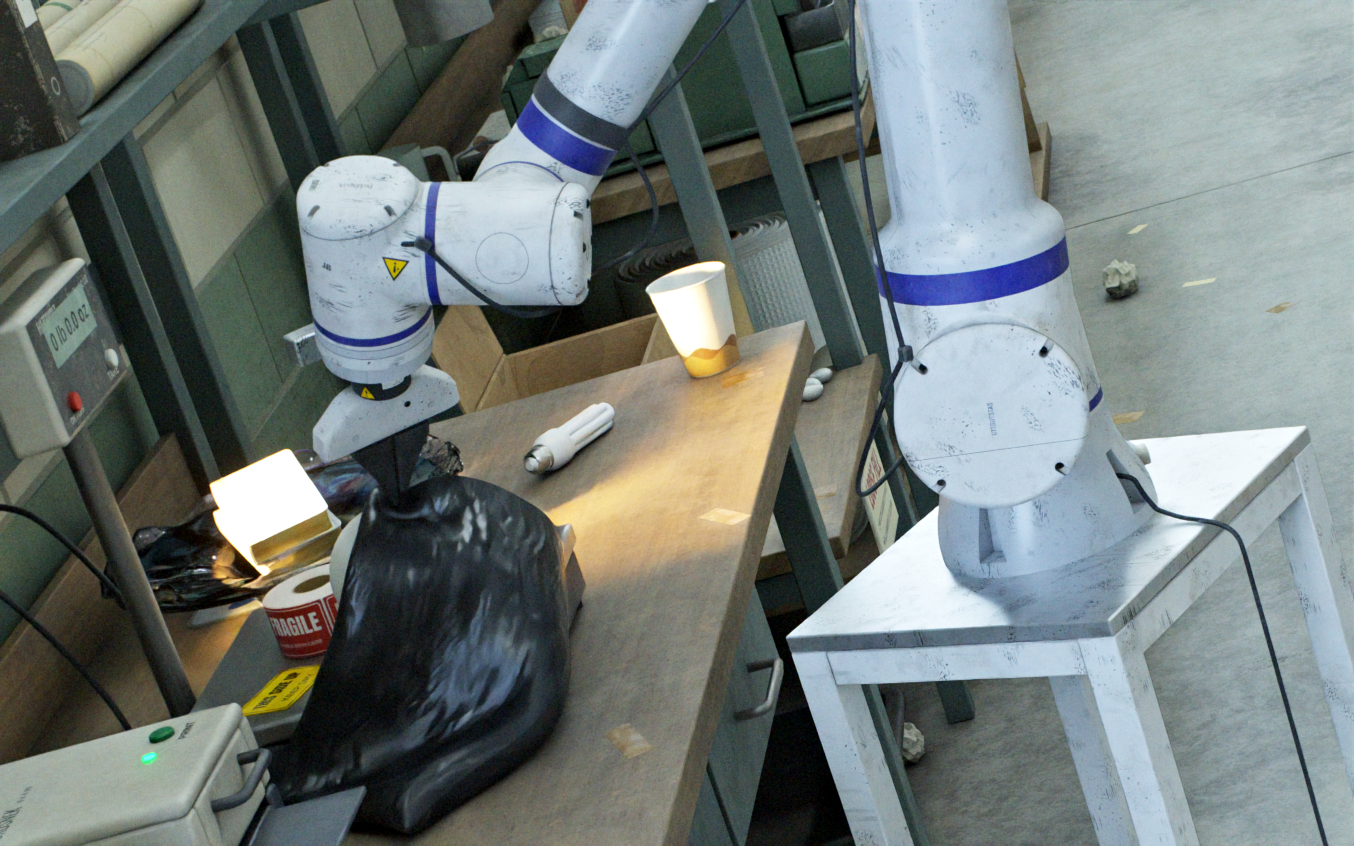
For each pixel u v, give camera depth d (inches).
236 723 111.65
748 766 129.86
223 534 145.47
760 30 195.87
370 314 112.27
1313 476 126.05
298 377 188.10
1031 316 110.32
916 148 108.84
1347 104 301.97
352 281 111.30
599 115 114.44
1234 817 179.51
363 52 216.35
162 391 160.62
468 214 110.78
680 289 153.44
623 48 113.48
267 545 141.11
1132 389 247.82
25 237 154.56
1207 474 124.20
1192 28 346.37
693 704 119.36
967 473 111.70
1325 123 298.33
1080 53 350.85
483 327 184.74
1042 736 196.40
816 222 190.21
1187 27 347.43
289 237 192.45
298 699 122.49
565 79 114.26
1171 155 303.65
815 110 196.71
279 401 184.18
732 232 238.58
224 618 144.24
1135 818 117.89
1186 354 251.45
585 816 113.11
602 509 142.54
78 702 140.28
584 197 111.72
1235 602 205.90
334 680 118.99
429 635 119.34
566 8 213.07
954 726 201.51
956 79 107.73
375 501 120.81
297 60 193.96
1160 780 116.85
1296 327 249.62
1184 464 125.87
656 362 160.50
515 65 197.74
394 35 224.50
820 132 194.03
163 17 142.34
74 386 121.76
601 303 264.24
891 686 194.64
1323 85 310.41
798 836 193.47
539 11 248.16
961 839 187.08
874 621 120.73
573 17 213.28
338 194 110.71
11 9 125.38
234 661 128.63
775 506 160.30
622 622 129.19
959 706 201.39
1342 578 127.68
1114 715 116.20
